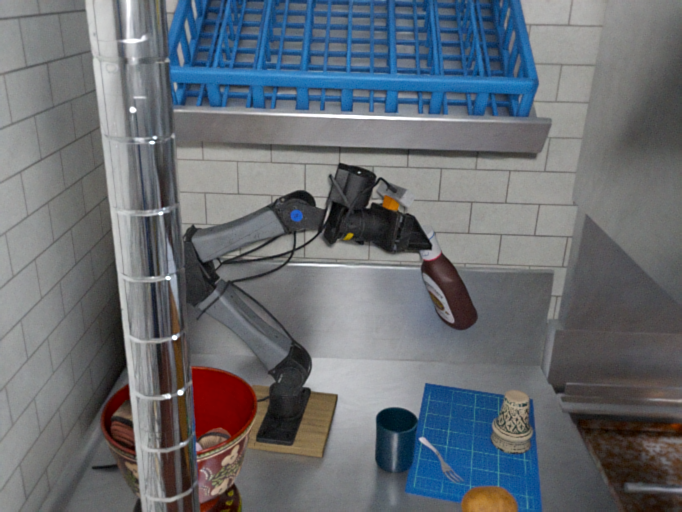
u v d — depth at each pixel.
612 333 1.512
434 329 1.577
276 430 1.306
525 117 0.901
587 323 1.504
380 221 1.197
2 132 0.996
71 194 1.247
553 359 1.542
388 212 1.211
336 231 1.176
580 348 1.529
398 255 1.529
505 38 1.019
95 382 1.403
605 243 1.428
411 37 1.084
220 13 1.095
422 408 1.429
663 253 1.023
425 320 1.568
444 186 1.463
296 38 1.060
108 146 0.223
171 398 0.261
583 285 1.467
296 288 1.542
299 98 0.893
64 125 1.208
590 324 1.505
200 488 1.000
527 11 1.321
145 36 0.209
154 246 0.235
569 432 1.375
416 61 1.027
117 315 1.523
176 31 0.915
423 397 1.467
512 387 1.521
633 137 1.145
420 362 1.608
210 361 1.584
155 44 0.212
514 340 1.585
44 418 1.170
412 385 1.515
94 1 0.205
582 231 1.420
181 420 0.268
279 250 1.529
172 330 0.251
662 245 1.027
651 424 1.536
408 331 1.581
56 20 1.166
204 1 1.097
